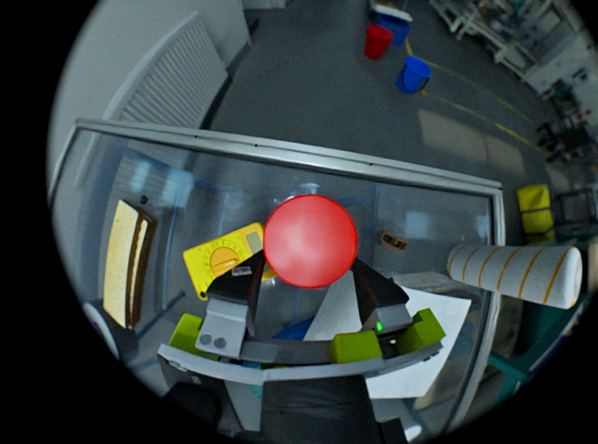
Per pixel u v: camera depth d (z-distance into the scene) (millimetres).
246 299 66
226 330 51
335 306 175
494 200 255
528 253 99
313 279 107
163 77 511
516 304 403
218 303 60
